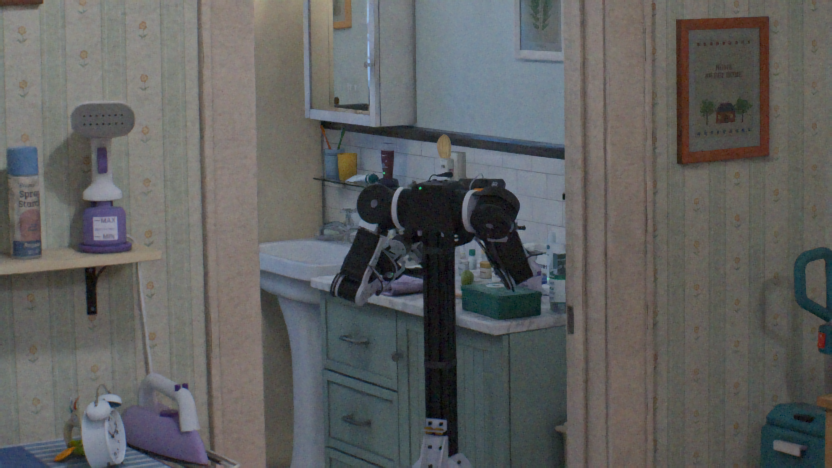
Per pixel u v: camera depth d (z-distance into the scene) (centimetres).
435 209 493.6
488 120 629.6
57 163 388.9
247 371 413.4
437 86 652.1
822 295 510.9
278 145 698.5
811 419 475.4
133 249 387.6
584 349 475.5
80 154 391.7
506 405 516.6
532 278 541.4
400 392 556.4
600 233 469.6
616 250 468.7
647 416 475.7
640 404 475.0
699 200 485.2
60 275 390.1
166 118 402.4
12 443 385.1
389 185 659.9
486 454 524.3
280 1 696.6
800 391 508.0
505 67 621.0
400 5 656.7
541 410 522.9
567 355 483.1
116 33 395.2
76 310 392.4
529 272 505.4
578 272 475.2
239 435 412.8
